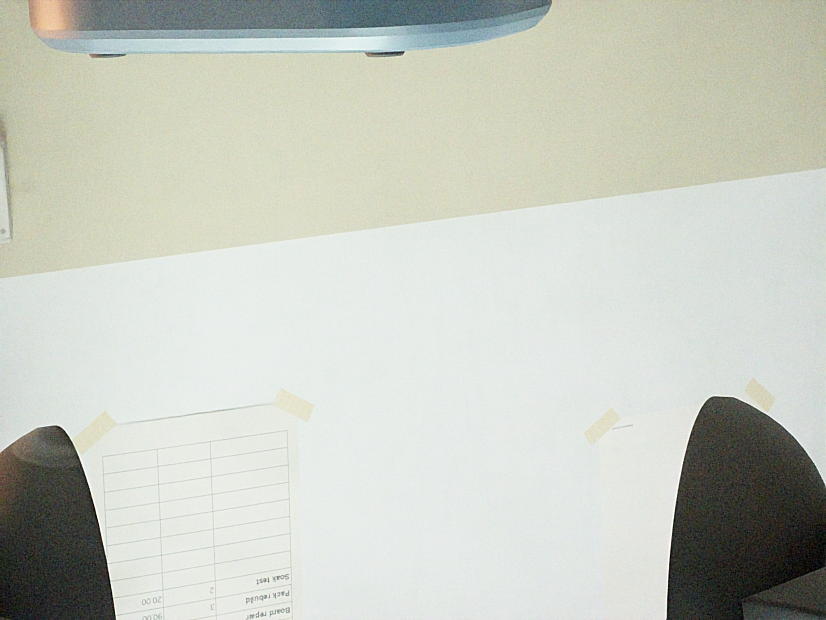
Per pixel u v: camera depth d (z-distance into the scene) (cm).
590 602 234.8
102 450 205.6
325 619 219.8
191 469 210.1
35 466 22.3
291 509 216.0
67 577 21.5
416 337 219.7
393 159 215.3
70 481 22.0
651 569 237.7
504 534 228.3
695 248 234.1
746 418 22.7
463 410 223.6
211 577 212.9
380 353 218.1
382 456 220.0
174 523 210.1
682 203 232.4
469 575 227.1
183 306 207.3
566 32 222.4
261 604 216.0
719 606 21.4
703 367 237.0
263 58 207.2
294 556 216.9
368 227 215.2
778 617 19.6
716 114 232.6
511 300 224.3
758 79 234.5
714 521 21.6
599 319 229.7
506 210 222.3
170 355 207.5
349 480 218.6
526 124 221.8
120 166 202.1
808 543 22.1
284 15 33.3
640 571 237.1
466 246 220.8
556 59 222.3
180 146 204.6
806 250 241.1
